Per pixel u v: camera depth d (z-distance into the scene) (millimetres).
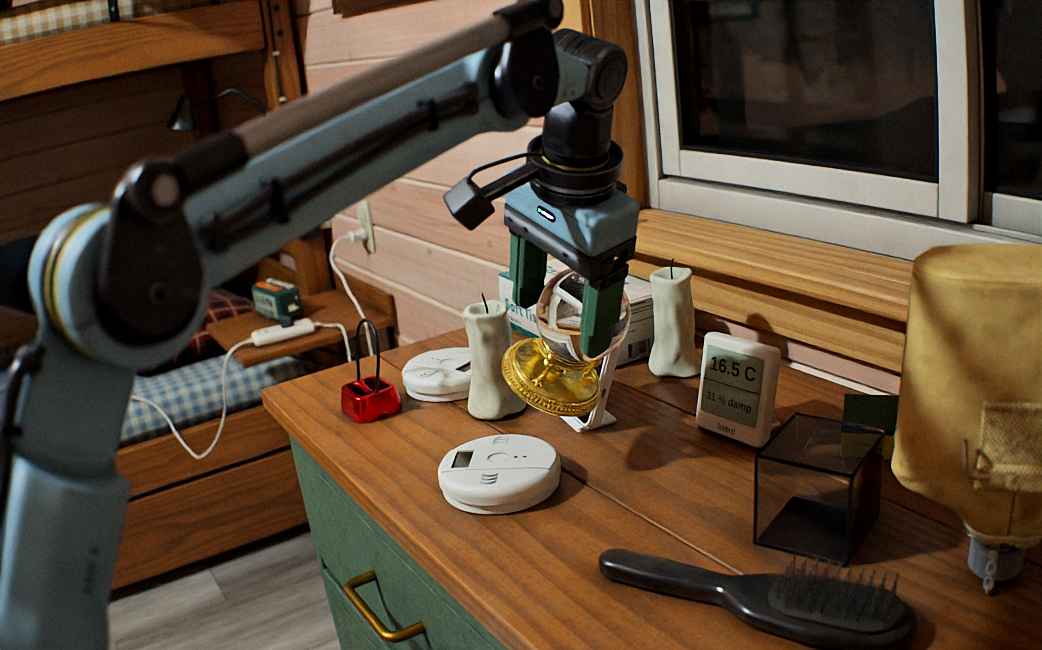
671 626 570
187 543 2159
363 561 919
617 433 851
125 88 2778
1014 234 778
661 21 1110
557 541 685
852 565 603
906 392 526
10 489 336
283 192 392
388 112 446
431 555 686
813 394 881
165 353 360
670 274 954
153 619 2018
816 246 966
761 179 1043
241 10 1934
